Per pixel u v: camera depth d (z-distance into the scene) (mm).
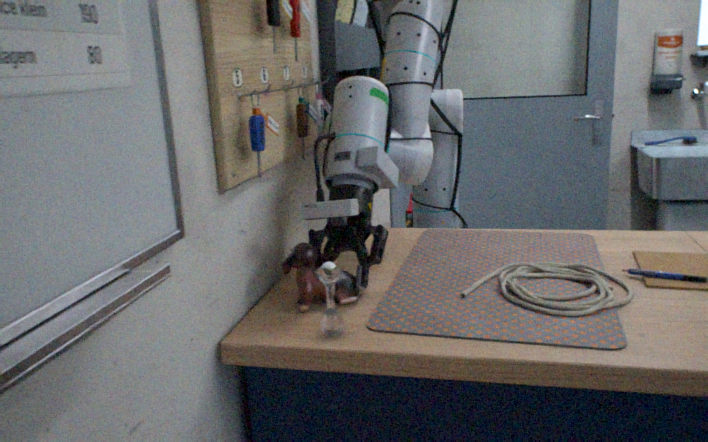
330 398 882
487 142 3105
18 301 483
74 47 544
